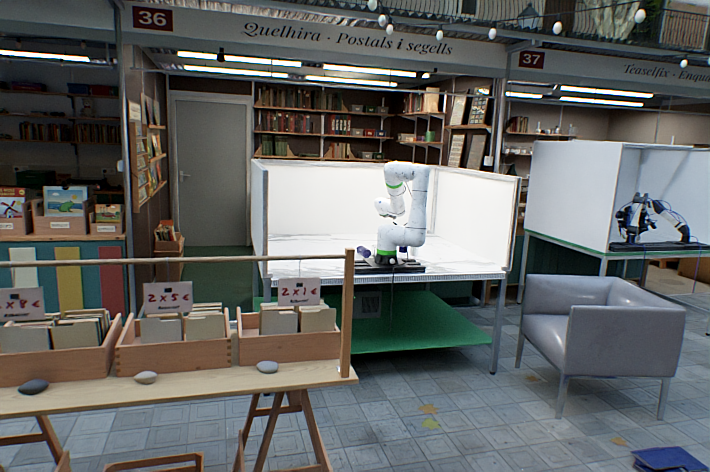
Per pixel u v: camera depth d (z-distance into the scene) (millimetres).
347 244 3832
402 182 3112
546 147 4482
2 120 5882
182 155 6533
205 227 6816
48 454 2375
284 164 3998
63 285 3775
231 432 2618
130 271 3818
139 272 4111
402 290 4642
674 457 2476
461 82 5140
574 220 4140
